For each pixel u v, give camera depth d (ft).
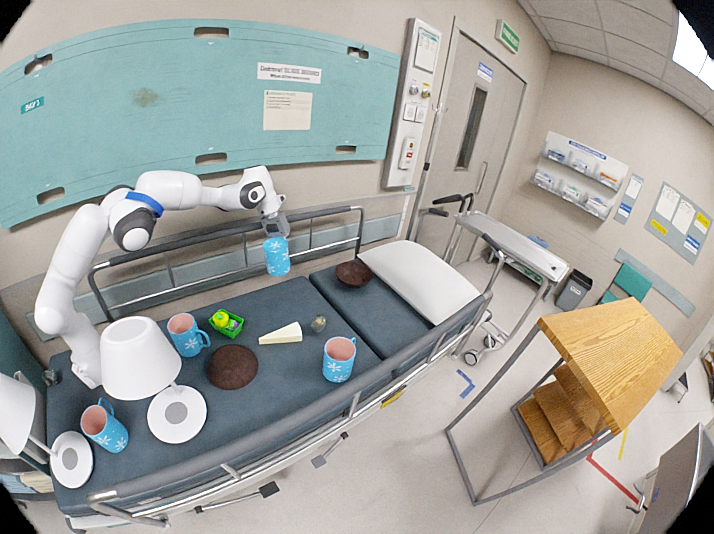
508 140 7.288
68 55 1.063
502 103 6.022
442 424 4.558
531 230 9.247
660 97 3.593
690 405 3.651
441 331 2.194
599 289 7.355
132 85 1.735
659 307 5.337
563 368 3.996
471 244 9.491
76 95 1.371
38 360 2.079
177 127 2.279
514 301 8.206
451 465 3.846
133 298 2.890
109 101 1.659
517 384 5.416
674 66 1.872
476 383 5.422
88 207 1.421
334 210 4.014
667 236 4.812
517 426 4.482
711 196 2.924
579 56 5.410
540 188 8.500
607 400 1.664
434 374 5.572
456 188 6.718
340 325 3.306
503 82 5.556
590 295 7.692
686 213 4.005
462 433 4.396
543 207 8.604
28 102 0.967
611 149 5.864
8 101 0.729
